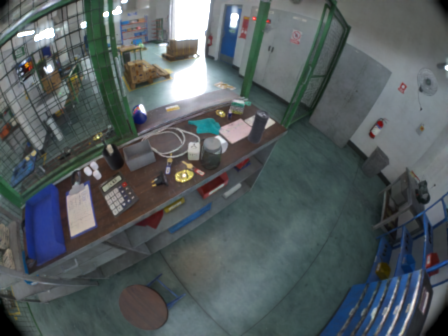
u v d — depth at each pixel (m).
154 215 0.897
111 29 0.309
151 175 0.621
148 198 0.553
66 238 0.351
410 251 0.631
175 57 4.302
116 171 0.602
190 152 0.662
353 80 1.691
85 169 0.540
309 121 2.813
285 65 2.646
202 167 0.684
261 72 3.199
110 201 0.491
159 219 0.888
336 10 0.959
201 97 1.076
